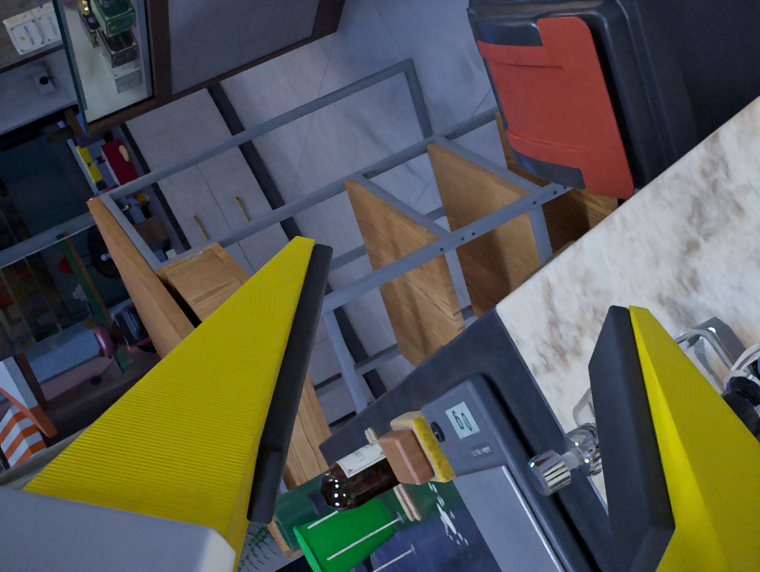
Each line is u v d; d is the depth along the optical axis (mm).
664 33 1234
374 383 5225
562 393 610
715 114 1309
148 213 5775
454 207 2552
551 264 545
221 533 64
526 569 753
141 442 71
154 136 5263
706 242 408
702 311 434
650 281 460
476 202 2416
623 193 1311
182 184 5232
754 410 313
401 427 912
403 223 2220
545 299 571
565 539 685
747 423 311
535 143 1447
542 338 599
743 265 393
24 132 5761
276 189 5368
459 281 3560
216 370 82
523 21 1328
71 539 57
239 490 69
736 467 84
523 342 628
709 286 420
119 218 2656
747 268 392
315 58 3853
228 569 59
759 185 363
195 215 5207
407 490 1124
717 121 1313
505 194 2253
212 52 3194
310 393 2123
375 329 4880
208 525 65
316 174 4570
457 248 2662
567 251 521
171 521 60
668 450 89
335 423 5357
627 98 1262
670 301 453
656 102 1262
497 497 735
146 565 57
